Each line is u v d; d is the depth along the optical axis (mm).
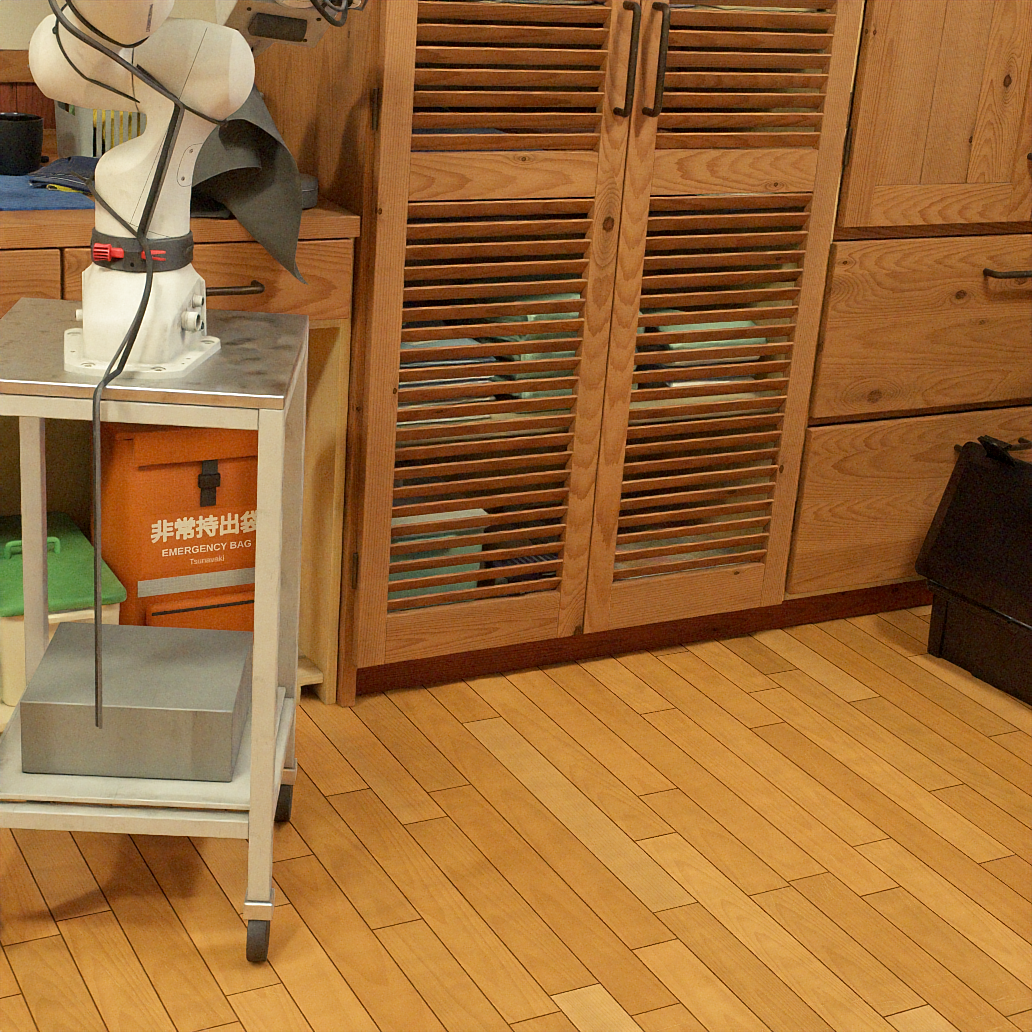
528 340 2990
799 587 3343
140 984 2241
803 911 2507
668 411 3070
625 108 2781
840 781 2873
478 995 2269
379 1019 2209
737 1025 2250
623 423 3026
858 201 3098
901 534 3419
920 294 3237
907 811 2797
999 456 3192
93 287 2104
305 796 2705
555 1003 2266
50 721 2245
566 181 2818
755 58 2908
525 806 2725
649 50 2806
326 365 2837
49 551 2931
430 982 2288
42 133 2783
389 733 2916
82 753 2262
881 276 3181
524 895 2494
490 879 2526
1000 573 3145
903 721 3094
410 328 2781
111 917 2372
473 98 2701
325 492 2896
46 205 2586
